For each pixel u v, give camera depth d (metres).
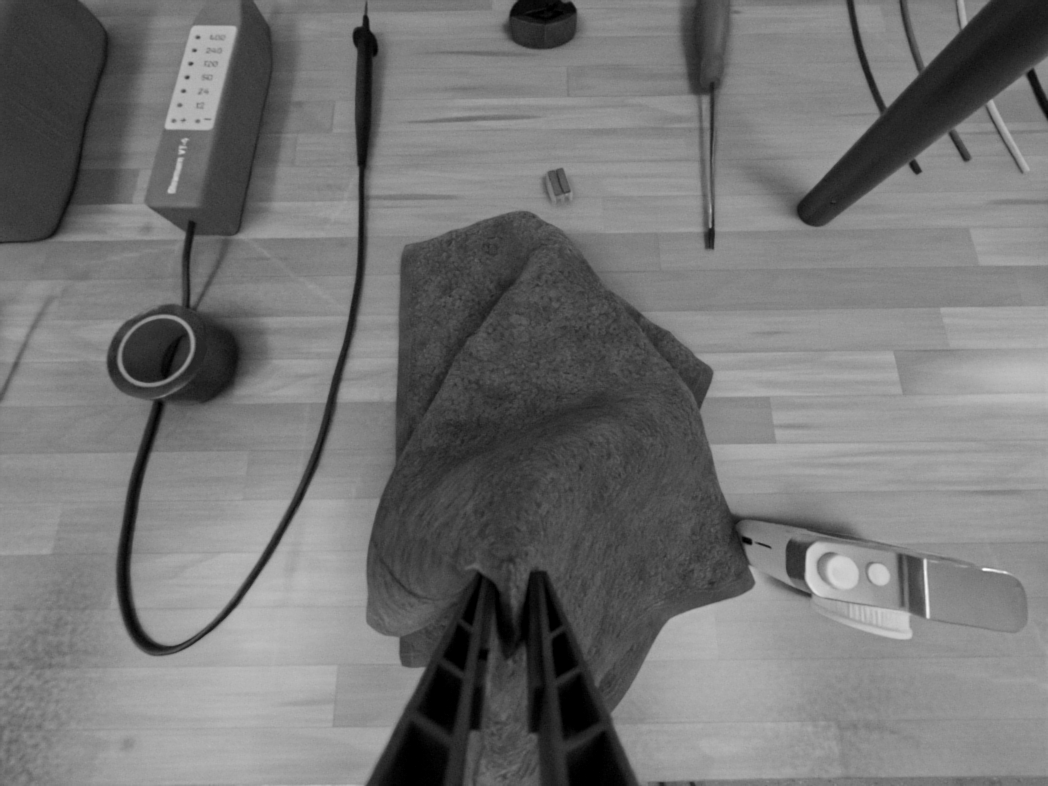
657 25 0.251
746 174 0.227
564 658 0.067
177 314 0.185
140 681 0.171
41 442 0.195
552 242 0.169
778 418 0.195
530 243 0.180
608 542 0.130
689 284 0.212
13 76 0.201
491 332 0.167
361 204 0.219
